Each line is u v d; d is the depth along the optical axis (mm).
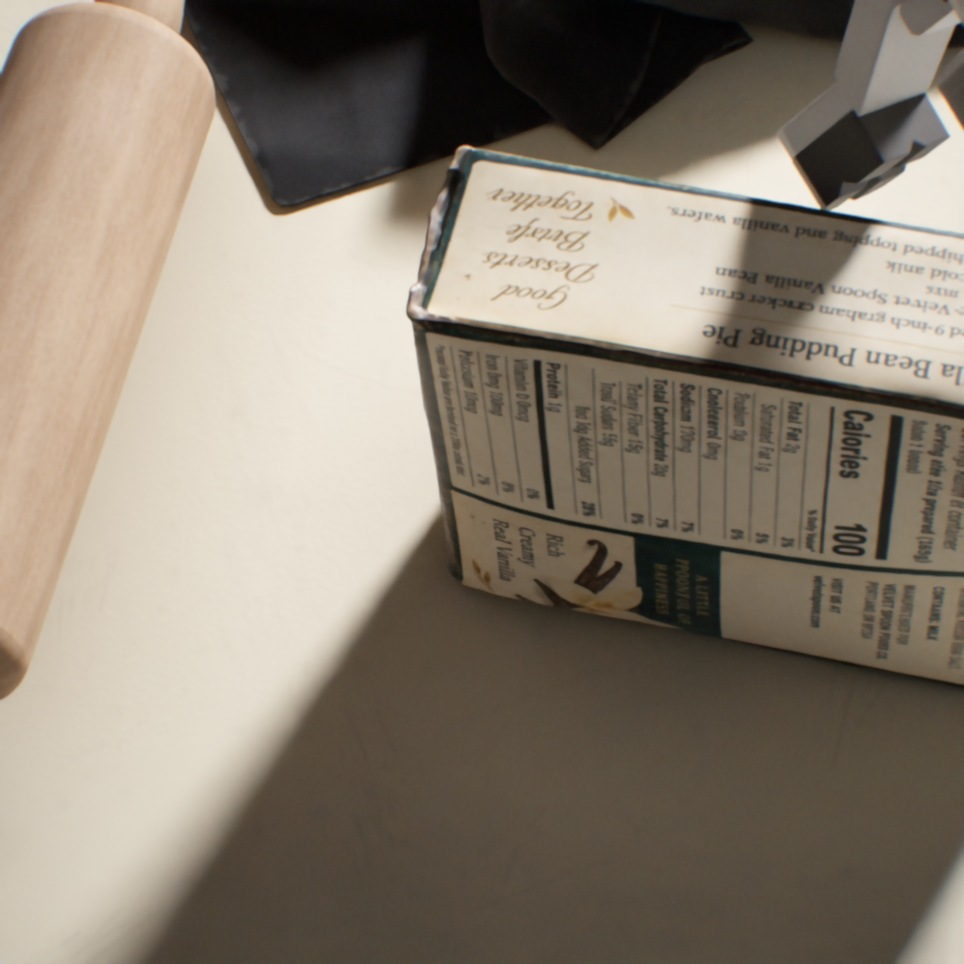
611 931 428
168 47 489
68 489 450
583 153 517
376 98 525
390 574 467
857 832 435
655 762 444
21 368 447
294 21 538
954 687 449
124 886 437
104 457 484
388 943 429
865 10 377
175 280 505
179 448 484
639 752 445
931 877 430
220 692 456
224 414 487
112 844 441
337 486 478
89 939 432
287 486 478
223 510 476
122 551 472
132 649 461
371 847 438
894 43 380
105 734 453
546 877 434
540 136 520
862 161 388
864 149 387
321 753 448
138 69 483
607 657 455
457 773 445
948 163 510
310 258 506
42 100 477
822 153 393
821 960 423
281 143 521
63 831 443
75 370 454
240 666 458
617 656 455
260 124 524
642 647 456
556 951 426
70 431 451
